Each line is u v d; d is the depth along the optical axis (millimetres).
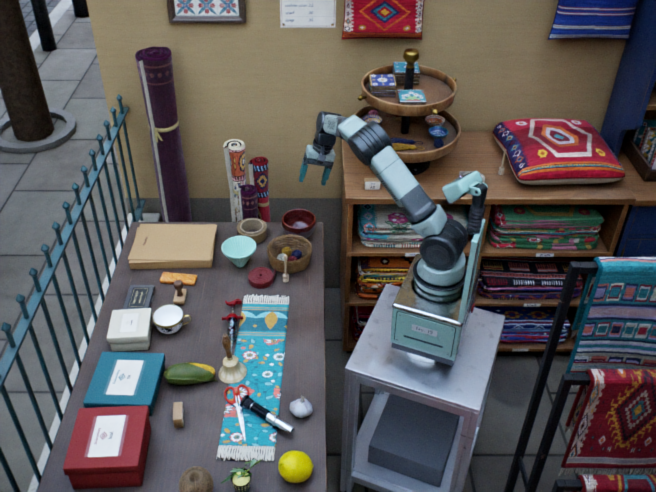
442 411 2553
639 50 2570
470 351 2200
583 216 2644
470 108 2862
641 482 1782
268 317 2189
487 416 2840
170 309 2167
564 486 1786
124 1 2599
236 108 2865
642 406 1773
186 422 1874
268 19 2639
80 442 1714
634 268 1674
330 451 2708
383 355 2187
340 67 2755
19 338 1821
